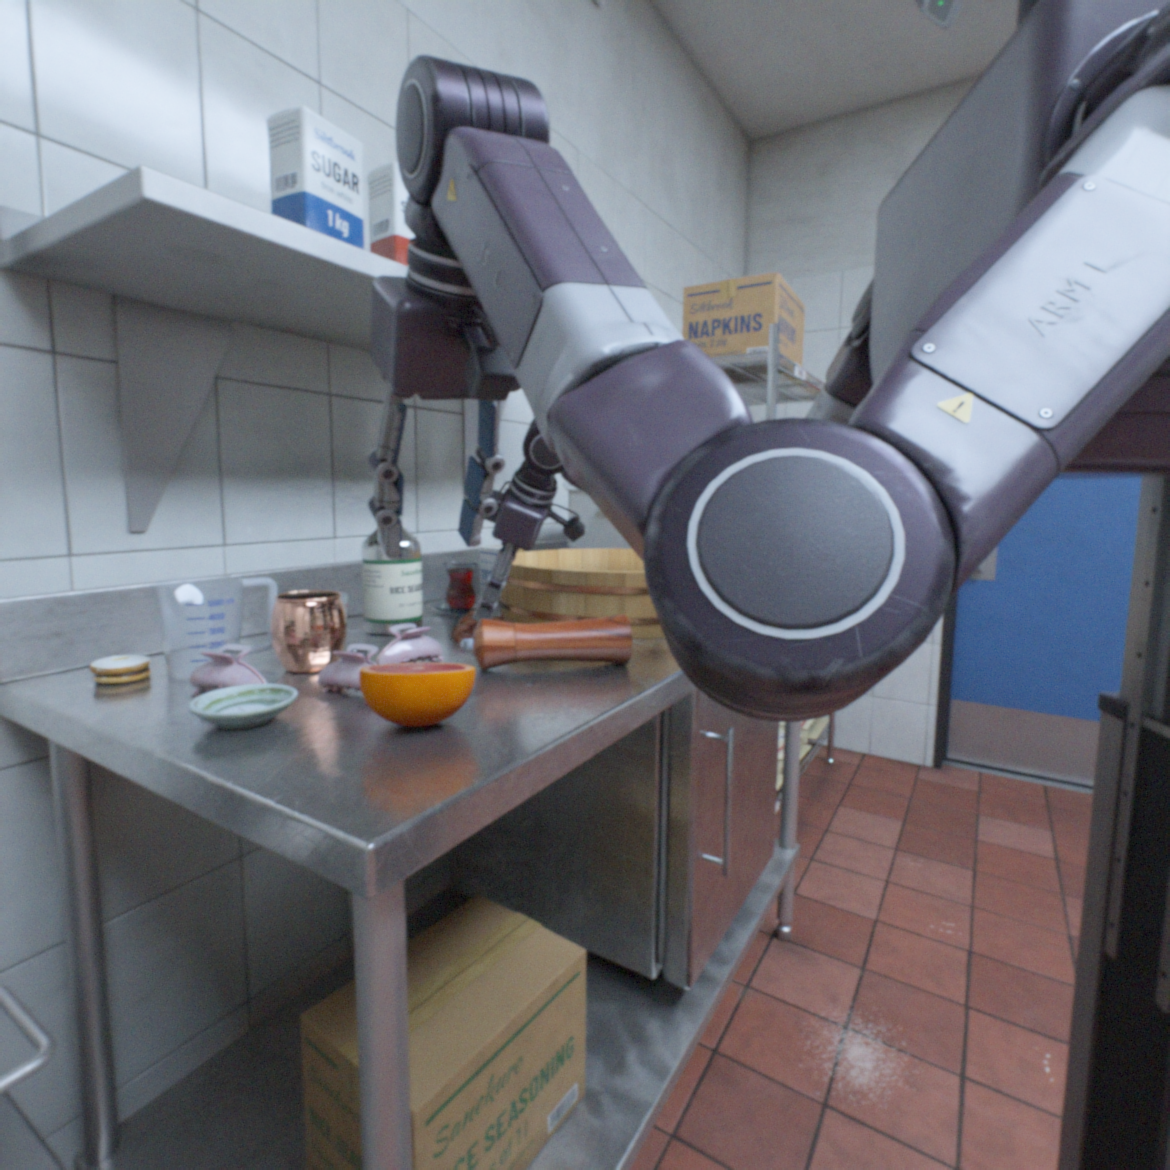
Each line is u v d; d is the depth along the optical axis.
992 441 0.214
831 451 0.219
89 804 0.806
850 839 2.104
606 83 1.834
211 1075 0.969
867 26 2.124
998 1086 1.232
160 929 0.965
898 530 0.205
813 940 1.629
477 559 1.472
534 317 0.288
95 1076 0.829
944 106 2.434
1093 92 0.345
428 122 0.339
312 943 1.194
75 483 0.838
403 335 0.396
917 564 0.201
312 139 0.751
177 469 0.942
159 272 0.767
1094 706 2.452
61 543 0.830
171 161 0.908
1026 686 2.561
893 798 2.389
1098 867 0.598
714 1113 1.173
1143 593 0.544
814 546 0.206
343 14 1.119
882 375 0.235
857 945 1.612
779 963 1.548
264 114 1.015
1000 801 2.370
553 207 0.309
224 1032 1.061
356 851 0.427
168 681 0.781
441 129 0.336
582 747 0.641
